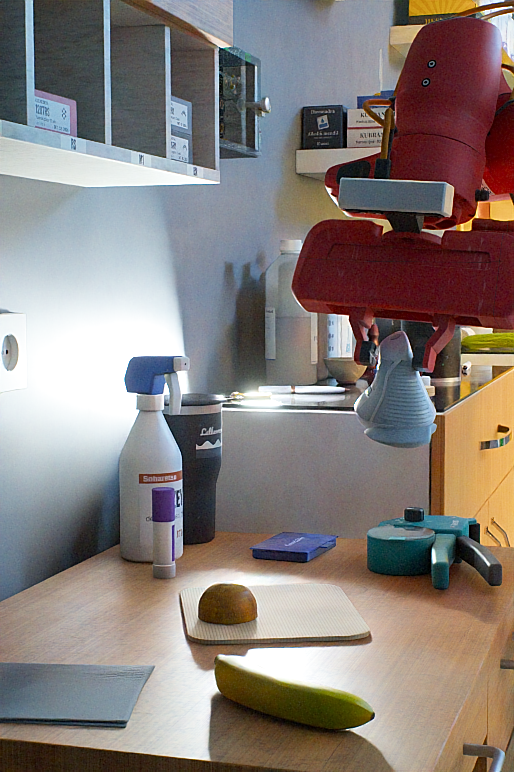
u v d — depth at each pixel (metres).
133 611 1.300
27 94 1.060
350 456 1.745
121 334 1.689
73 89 1.215
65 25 1.213
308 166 2.463
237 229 2.140
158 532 1.437
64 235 1.522
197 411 1.601
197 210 1.955
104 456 1.644
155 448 1.512
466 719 1.028
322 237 1.146
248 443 1.786
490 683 1.309
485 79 1.135
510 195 1.198
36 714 0.985
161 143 1.360
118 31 1.364
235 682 1.001
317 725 0.951
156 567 1.442
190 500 1.616
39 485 1.473
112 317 1.660
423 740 0.932
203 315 1.989
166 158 1.360
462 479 1.866
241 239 2.161
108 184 1.531
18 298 1.416
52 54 1.219
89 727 0.963
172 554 1.443
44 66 1.222
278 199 2.364
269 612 1.274
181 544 1.544
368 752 0.909
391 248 1.126
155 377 1.516
